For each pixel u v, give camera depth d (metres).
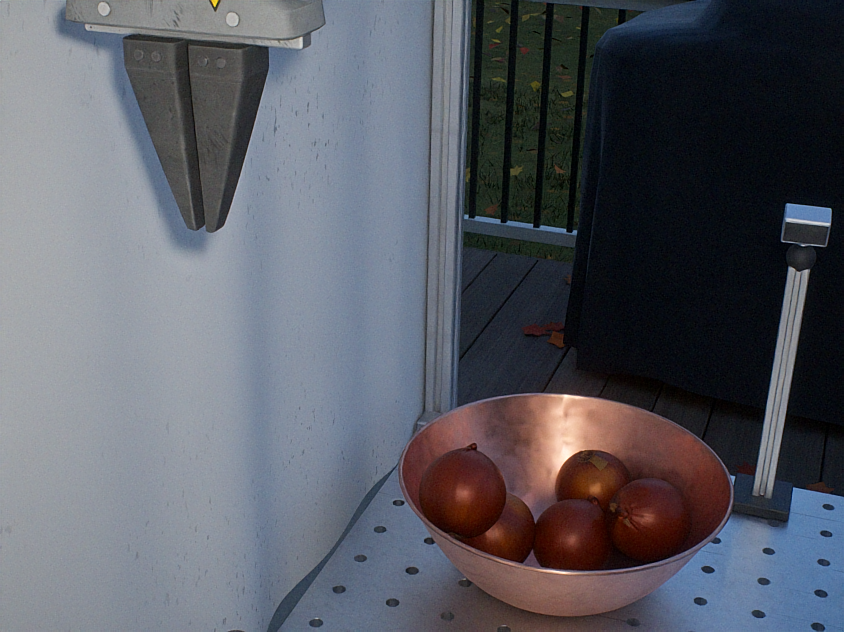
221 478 0.876
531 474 1.189
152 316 0.764
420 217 1.218
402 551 1.131
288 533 1.046
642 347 3.073
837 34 2.614
